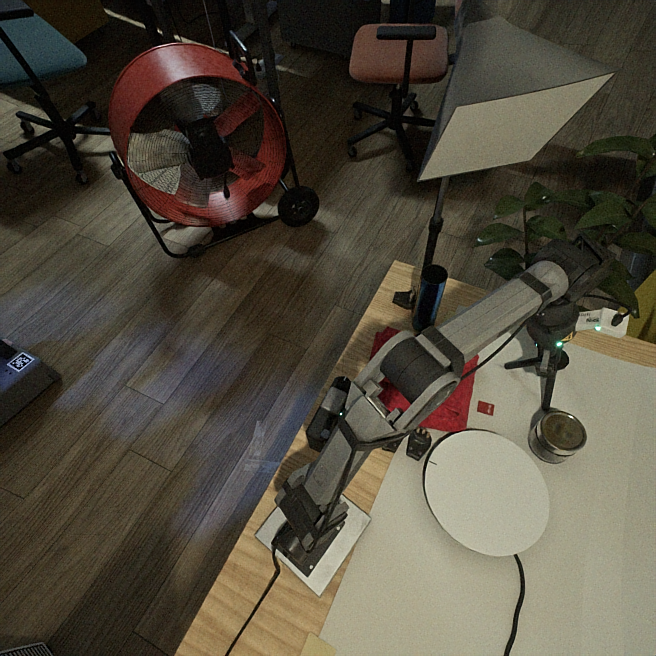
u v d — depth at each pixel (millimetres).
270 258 2126
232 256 2141
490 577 731
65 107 2811
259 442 1636
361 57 2161
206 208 2150
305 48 3154
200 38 3246
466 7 807
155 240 2209
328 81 2932
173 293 2027
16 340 1913
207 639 703
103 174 2487
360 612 710
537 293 569
